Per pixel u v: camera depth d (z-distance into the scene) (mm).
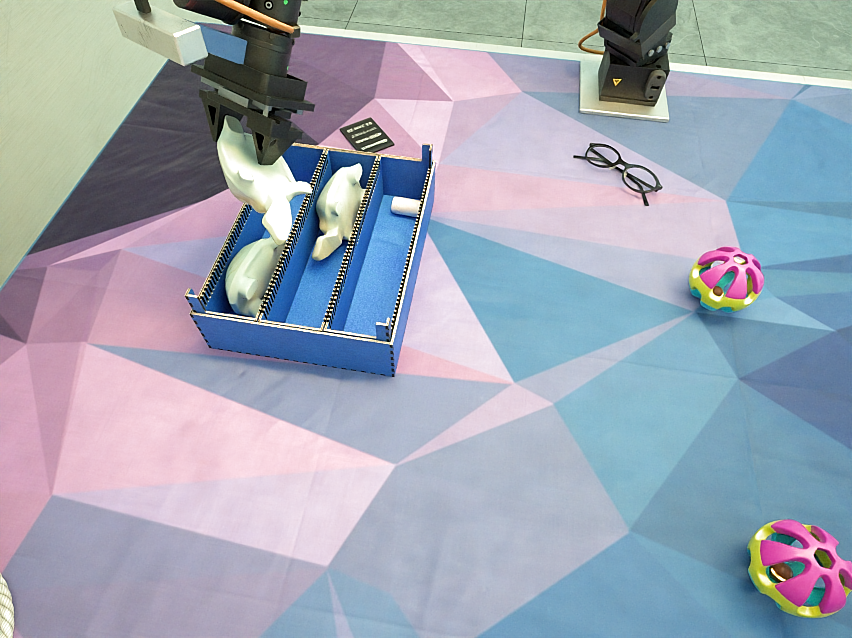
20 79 1289
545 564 556
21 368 670
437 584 544
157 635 517
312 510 582
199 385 660
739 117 957
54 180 1433
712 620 530
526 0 2698
